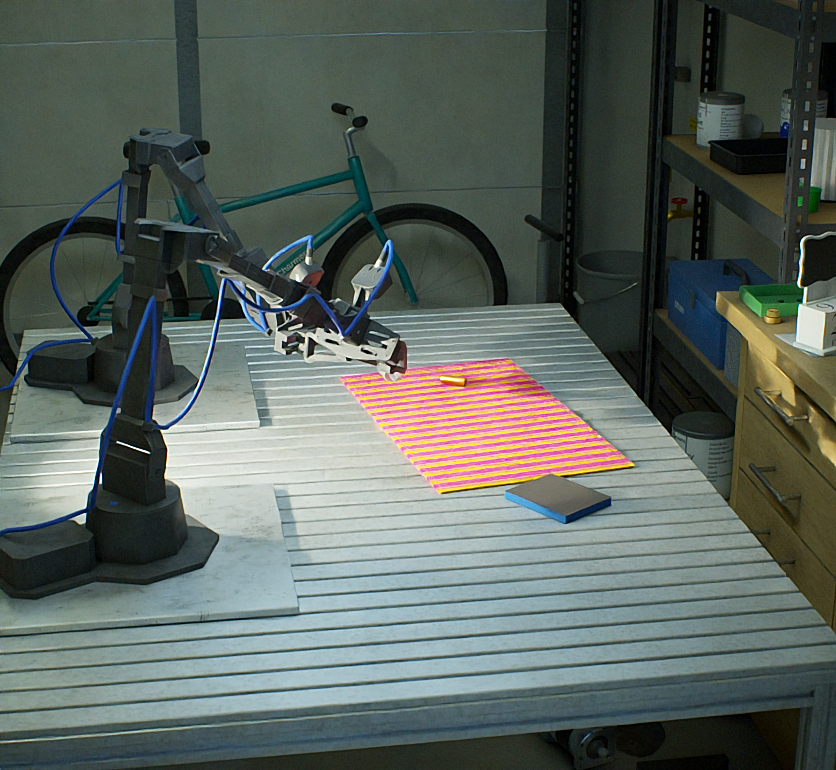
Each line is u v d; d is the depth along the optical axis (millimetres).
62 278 5468
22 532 2141
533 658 1964
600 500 2366
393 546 2254
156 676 1924
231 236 2677
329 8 5289
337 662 1956
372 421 2698
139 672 1933
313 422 2691
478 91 5457
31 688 1900
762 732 3163
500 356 3000
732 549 2253
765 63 4637
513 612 2075
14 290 5457
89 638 2010
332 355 2589
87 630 2038
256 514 2323
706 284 3921
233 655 1979
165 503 2160
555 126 5538
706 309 3852
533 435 2625
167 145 2606
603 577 2165
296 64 5337
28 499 2372
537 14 5396
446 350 3032
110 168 5365
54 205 5381
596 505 2357
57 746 1824
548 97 5499
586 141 5620
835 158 3381
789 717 3013
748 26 4754
